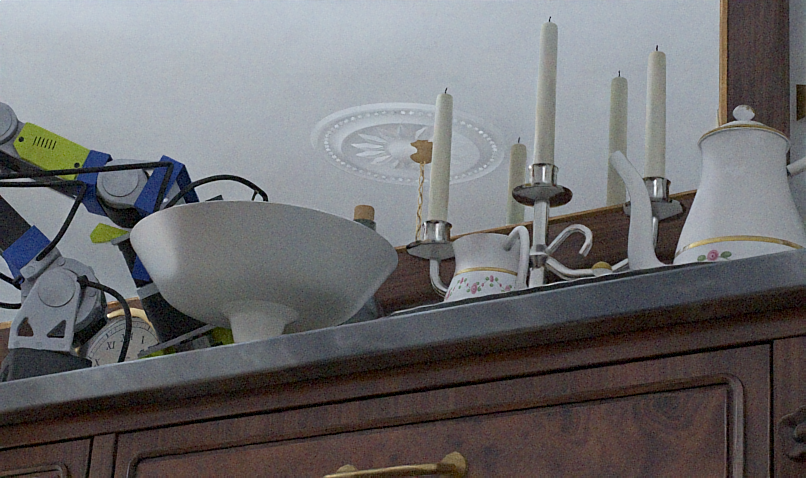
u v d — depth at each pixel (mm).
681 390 1398
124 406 1718
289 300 1800
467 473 1477
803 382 1344
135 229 1817
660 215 1948
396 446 1524
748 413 1361
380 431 1544
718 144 1608
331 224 1759
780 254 1353
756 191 1573
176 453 1660
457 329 1494
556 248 2012
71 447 1739
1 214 2001
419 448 1511
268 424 1614
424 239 2099
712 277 1378
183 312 1865
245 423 1629
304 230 1752
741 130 1601
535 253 2006
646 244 1615
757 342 1378
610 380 1435
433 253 2090
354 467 1540
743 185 1577
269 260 1753
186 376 1644
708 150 1616
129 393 1680
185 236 1767
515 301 1471
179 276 1788
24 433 1781
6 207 2003
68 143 2024
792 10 2055
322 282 1777
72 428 1747
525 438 1457
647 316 1409
